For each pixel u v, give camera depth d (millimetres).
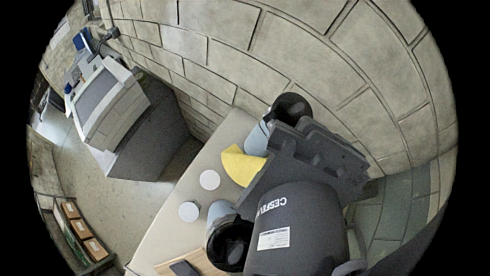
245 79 357
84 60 512
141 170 754
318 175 62
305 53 207
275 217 55
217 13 209
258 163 216
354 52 143
